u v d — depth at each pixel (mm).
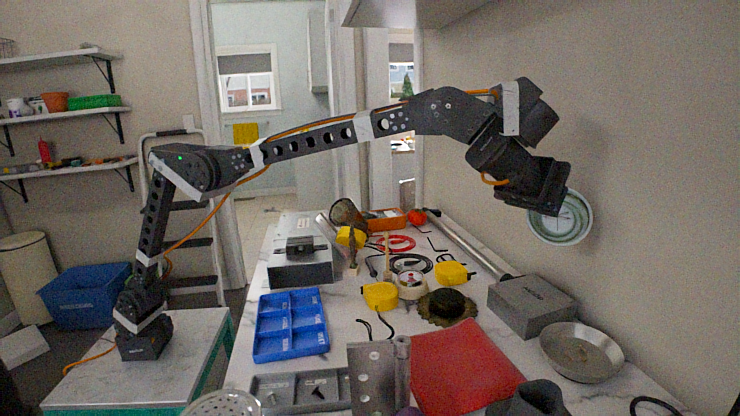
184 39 1845
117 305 644
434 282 646
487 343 450
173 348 731
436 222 911
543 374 402
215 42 4196
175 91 1919
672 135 332
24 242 1733
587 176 466
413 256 757
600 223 449
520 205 474
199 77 1913
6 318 1789
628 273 406
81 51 1525
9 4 1565
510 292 522
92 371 646
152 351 683
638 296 392
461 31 802
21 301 1762
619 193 412
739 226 272
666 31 320
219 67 4316
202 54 1881
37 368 1516
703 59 287
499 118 418
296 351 452
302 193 3570
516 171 409
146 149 1977
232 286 2340
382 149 2149
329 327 523
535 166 421
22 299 1761
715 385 296
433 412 353
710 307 302
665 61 327
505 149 389
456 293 556
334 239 741
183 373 656
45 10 1622
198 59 1882
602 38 406
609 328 441
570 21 457
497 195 497
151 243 593
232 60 4331
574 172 492
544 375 400
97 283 2104
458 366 422
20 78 1690
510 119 378
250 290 637
